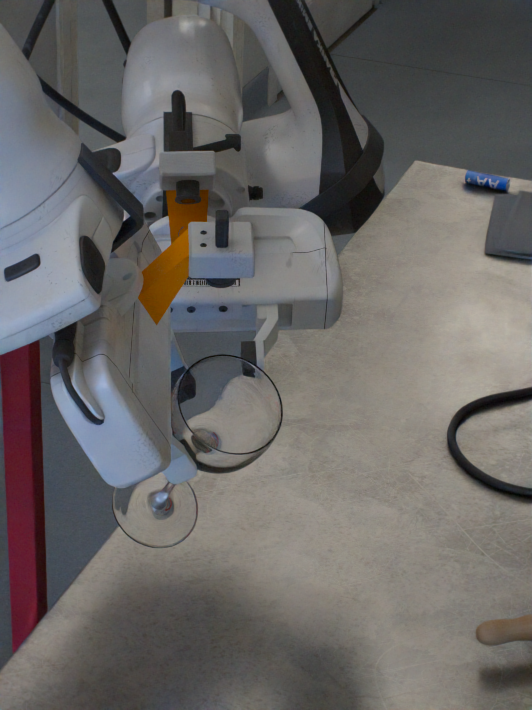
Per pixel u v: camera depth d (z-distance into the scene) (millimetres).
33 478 1778
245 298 1150
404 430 1497
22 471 1776
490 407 1535
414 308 1695
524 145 4471
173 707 1175
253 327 1171
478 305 1705
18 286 906
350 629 1256
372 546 1346
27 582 1842
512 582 1312
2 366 1722
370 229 1849
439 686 1204
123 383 927
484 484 1427
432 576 1315
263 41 1256
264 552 1334
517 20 5352
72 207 921
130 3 5362
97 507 2980
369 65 4953
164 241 1181
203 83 1246
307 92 1273
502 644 1247
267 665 1217
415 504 1398
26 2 3248
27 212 912
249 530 1359
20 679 1195
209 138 1209
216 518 1371
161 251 1090
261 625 1256
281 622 1260
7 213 910
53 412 3246
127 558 1321
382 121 4581
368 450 1467
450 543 1353
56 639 1234
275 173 1297
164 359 1011
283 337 1634
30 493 1787
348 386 1559
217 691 1191
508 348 1631
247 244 970
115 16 1314
